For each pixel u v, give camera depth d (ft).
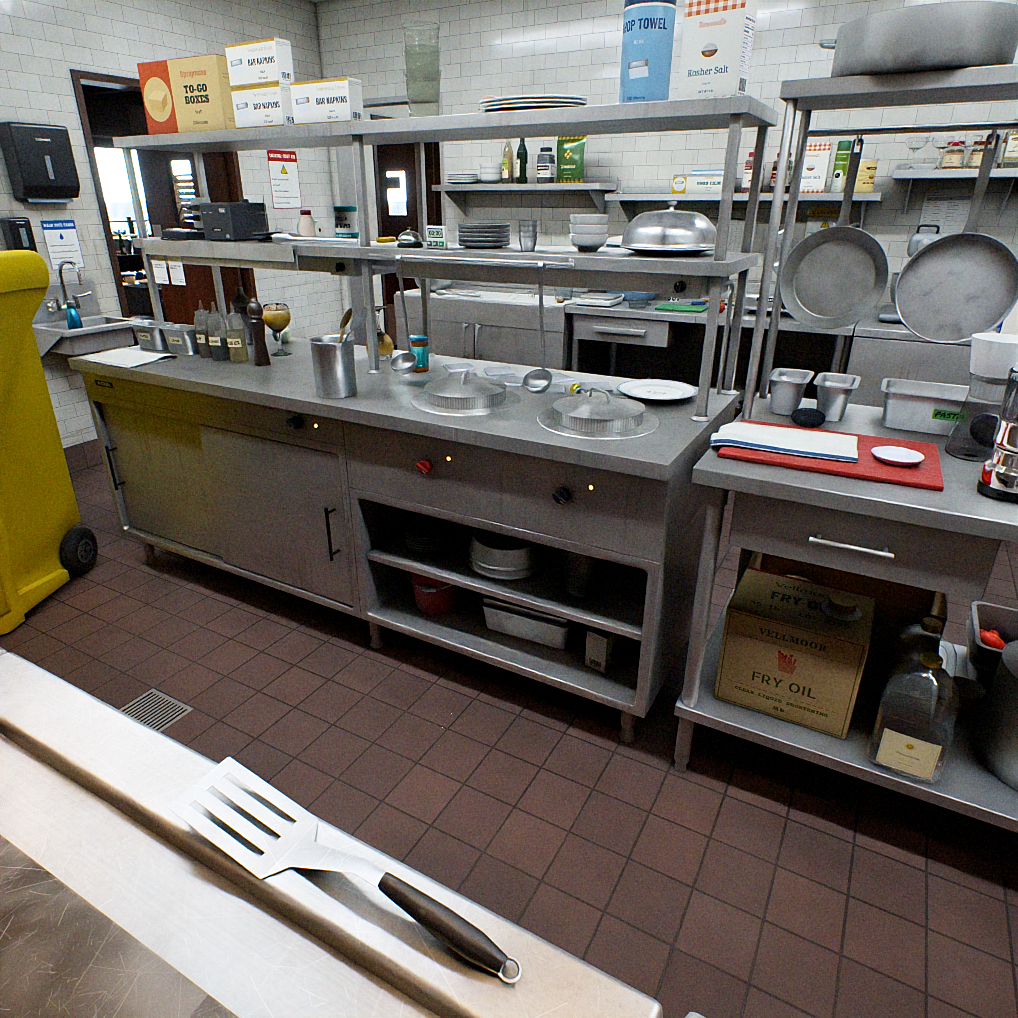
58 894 1.989
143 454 8.961
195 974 1.860
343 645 8.162
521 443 5.782
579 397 6.296
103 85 12.744
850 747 5.582
